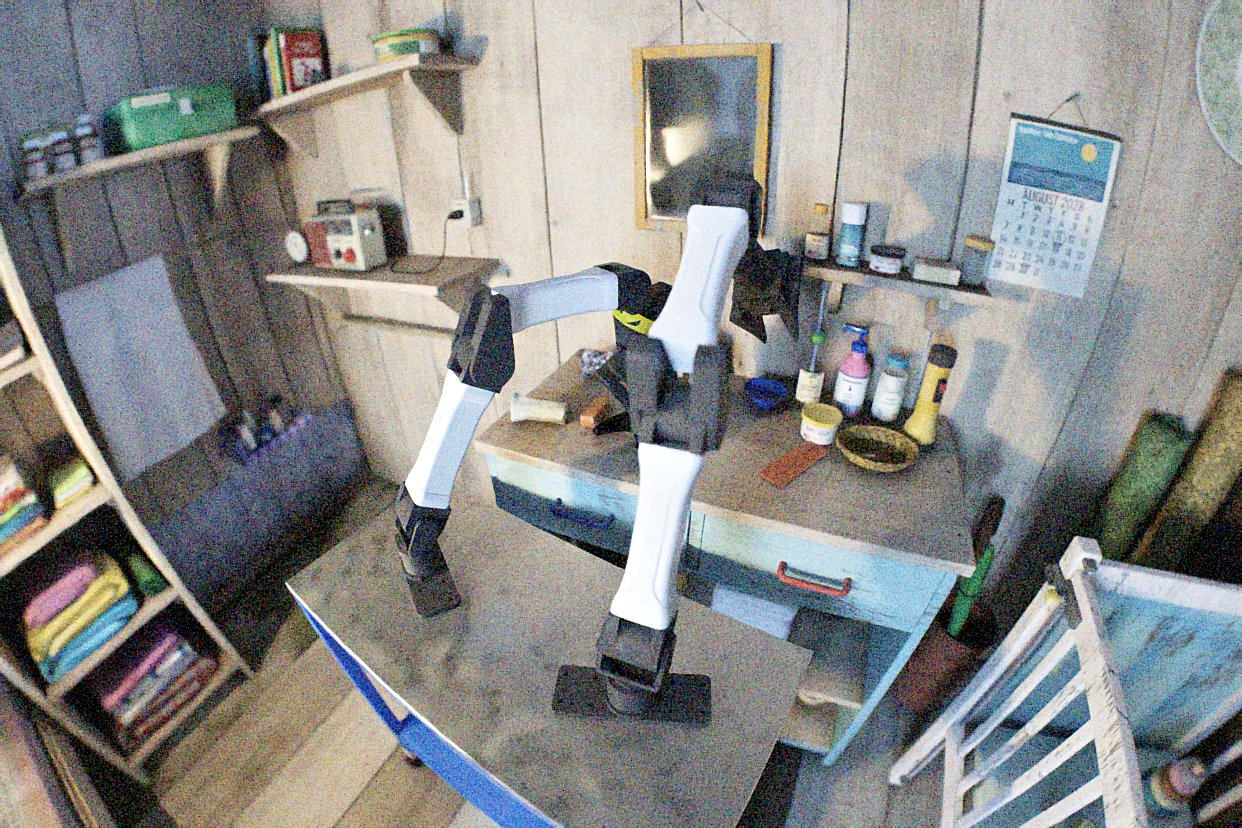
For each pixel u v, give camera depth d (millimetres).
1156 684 583
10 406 854
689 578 1207
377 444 2093
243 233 1372
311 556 1808
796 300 691
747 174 603
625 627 531
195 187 1238
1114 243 683
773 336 1115
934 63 703
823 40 770
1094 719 412
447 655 650
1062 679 680
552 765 517
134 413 1144
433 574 766
